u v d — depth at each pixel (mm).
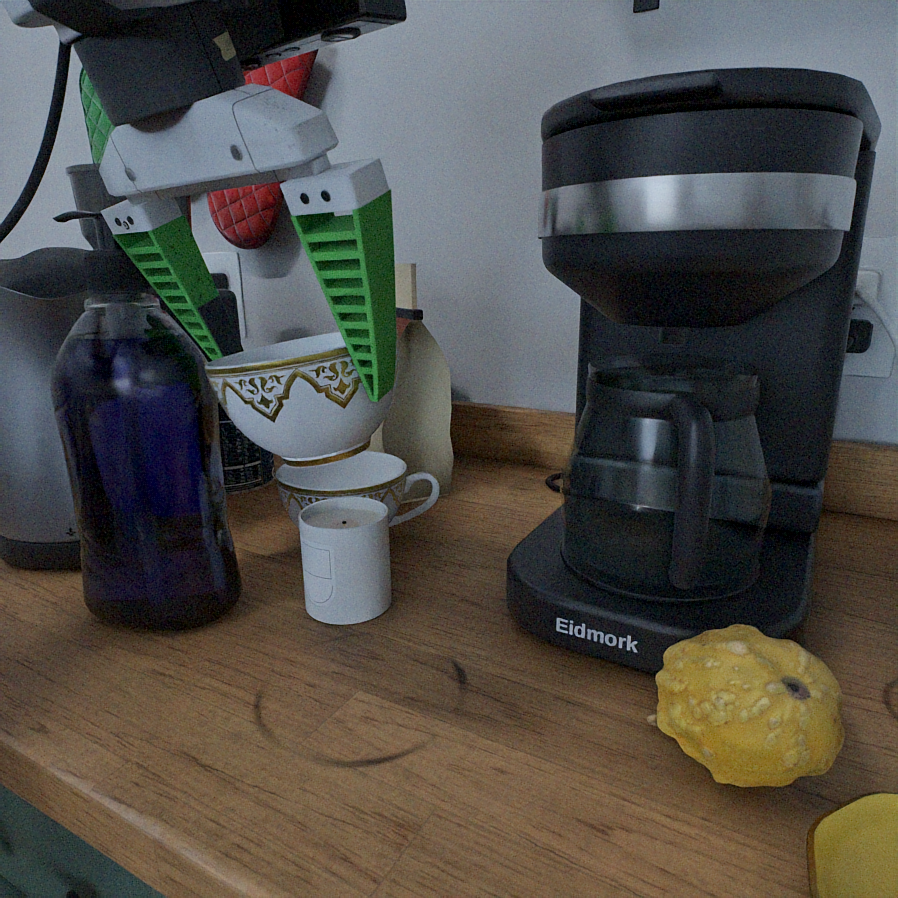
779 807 262
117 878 360
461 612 410
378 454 544
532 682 341
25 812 403
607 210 294
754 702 244
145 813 262
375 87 720
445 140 695
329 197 243
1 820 427
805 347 401
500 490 628
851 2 504
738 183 271
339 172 242
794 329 401
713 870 235
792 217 277
